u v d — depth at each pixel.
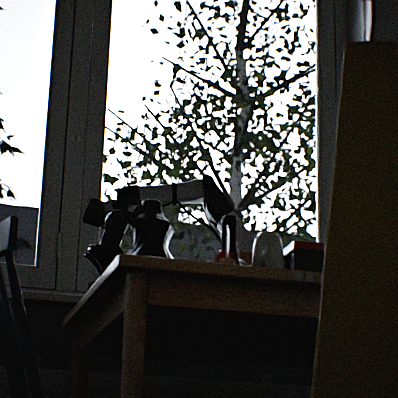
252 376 3.061
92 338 2.521
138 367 2.038
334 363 1.577
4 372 2.785
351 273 1.630
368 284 1.620
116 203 2.879
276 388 2.984
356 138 1.721
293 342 2.880
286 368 3.098
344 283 1.625
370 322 1.596
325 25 3.660
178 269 2.087
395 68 1.765
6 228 2.227
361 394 1.555
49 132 3.268
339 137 1.725
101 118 3.327
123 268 2.075
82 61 3.360
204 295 2.129
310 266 2.288
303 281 2.155
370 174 1.693
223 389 2.935
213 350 2.832
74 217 3.206
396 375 1.560
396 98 1.742
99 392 2.828
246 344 2.863
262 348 2.872
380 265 1.630
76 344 2.726
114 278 2.166
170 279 2.118
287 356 2.886
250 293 2.158
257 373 3.068
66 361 2.923
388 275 1.623
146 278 2.097
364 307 1.607
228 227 2.324
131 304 2.071
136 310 2.067
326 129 3.543
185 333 2.789
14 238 2.213
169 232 2.691
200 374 3.020
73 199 3.221
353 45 1.791
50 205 3.200
